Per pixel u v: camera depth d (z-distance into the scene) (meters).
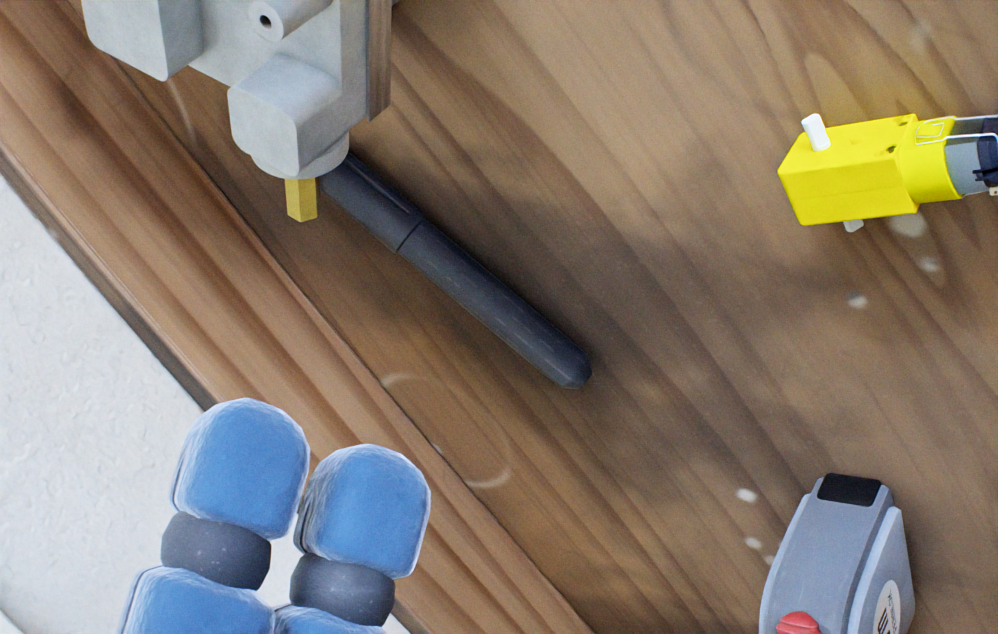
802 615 0.380
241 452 0.143
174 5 0.323
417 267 0.438
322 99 0.316
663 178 0.368
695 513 0.482
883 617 0.399
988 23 0.275
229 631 0.138
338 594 0.149
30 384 0.450
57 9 0.463
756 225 0.361
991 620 0.428
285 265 0.517
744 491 0.455
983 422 0.364
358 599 0.149
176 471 0.148
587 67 0.354
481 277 0.435
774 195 0.349
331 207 0.470
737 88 0.330
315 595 0.149
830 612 0.379
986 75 0.285
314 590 0.149
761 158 0.343
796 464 0.427
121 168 0.472
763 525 0.463
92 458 0.462
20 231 0.459
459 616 0.544
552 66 0.361
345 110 0.328
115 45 0.342
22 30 0.451
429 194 0.433
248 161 0.479
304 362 0.515
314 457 0.509
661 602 0.545
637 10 0.330
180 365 0.478
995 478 0.378
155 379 0.488
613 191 0.383
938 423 0.376
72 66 0.464
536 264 0.428
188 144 0.494
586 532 0.537
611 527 0.523
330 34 0.309
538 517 0.550
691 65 0.333
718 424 0.435
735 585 0.503
